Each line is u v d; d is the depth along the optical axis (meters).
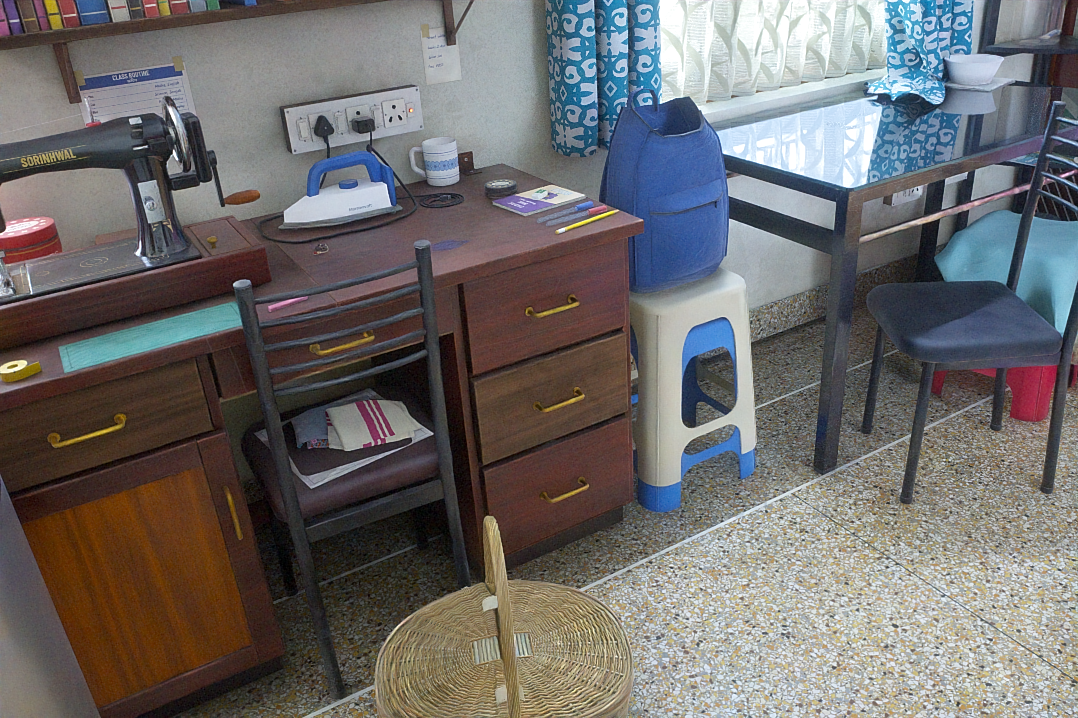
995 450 2.285
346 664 1.784
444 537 2.125
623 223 1.738
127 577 1.496
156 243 1.524
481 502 1.849
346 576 2.023
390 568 2.038
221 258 1.512
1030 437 2.326
